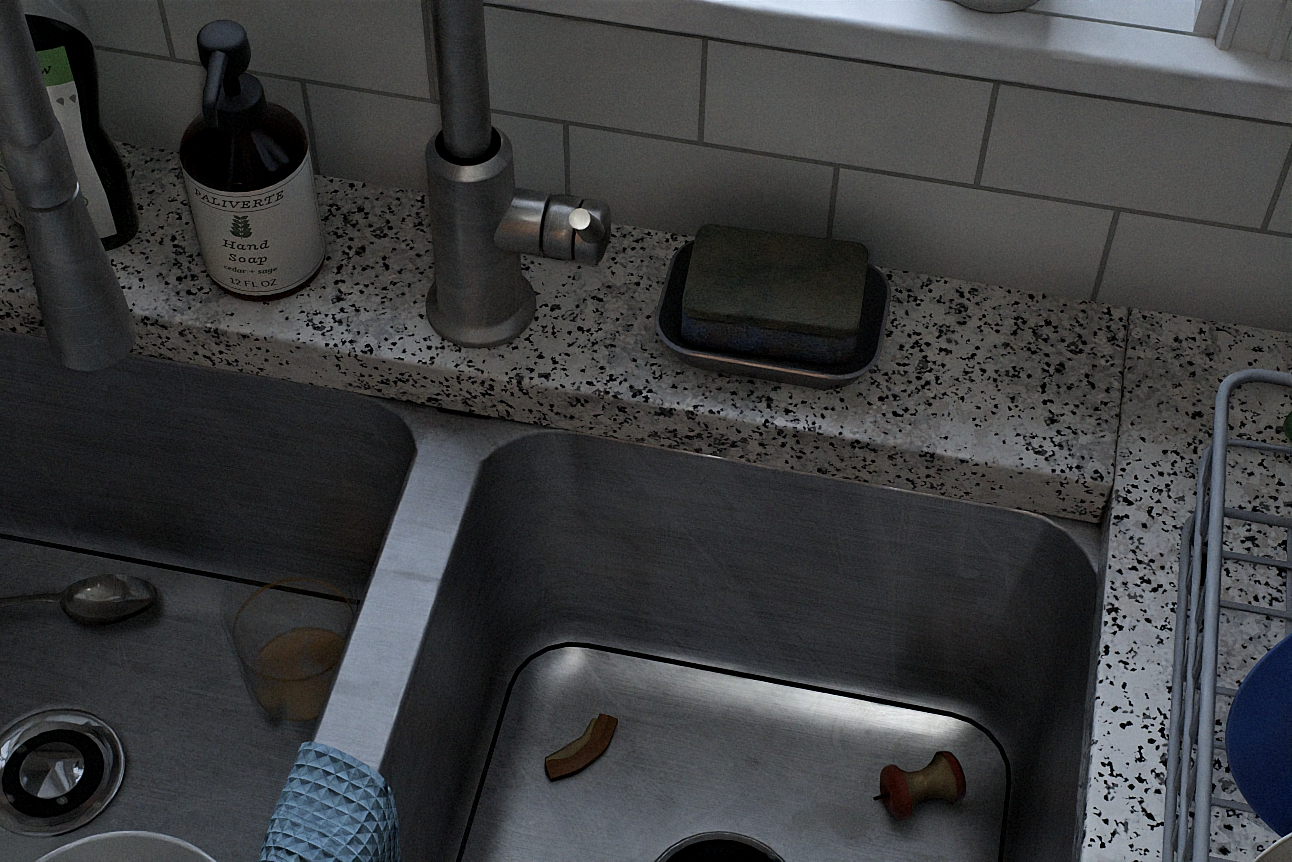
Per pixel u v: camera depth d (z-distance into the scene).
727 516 1.166
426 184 1.191
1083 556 1.095
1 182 1.135
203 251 1.129
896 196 1.120
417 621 1.059
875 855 1.203
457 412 1.353
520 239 1.068
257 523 1.269
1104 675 0.999
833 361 1.093
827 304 1.083
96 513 1.297
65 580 1.312
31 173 0.882
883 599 1.193
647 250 1.171
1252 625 1.018
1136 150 1.059
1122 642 1.011
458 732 1.174
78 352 0.967
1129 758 0.971
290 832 0.974
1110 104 1.039
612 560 1.220
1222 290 1.124
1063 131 1.059
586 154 1.145
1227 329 1.139
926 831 1.213
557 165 1.156
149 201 1.189
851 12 1.011
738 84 1.080
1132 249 1.114
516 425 1.140
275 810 0.992
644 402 1.102
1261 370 0.958
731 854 1.212
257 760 1.236
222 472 1.236
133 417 1.214
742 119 1.099
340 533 1.258
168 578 1.309
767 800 1.224
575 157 1.148
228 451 1.219
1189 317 1.144
